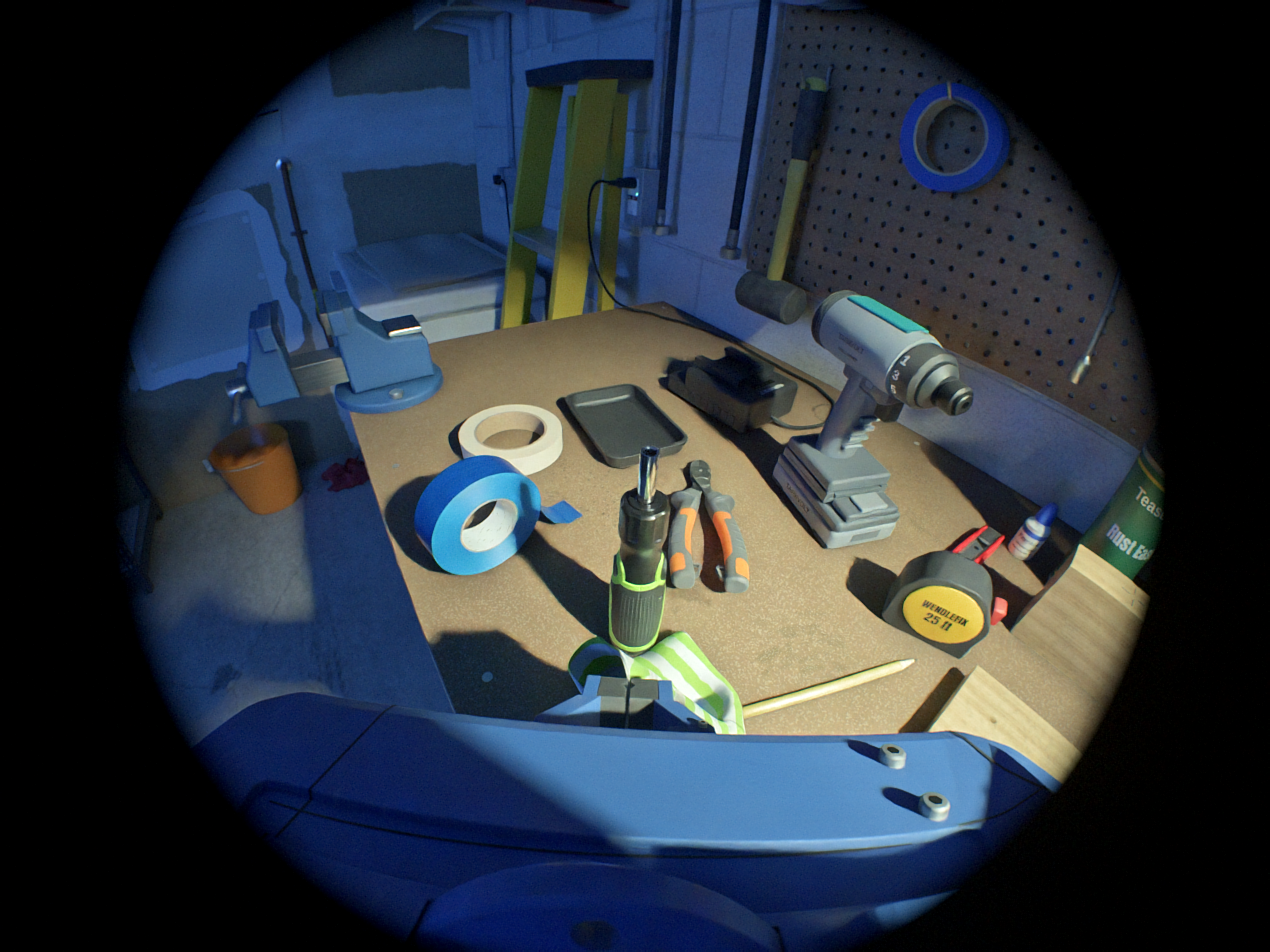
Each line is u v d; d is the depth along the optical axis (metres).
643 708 0.144
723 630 0.357
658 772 0.095
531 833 0.077
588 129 0.767
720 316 0.859
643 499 0.250
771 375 0.606
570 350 0.750
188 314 1.311
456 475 0.337
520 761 0.096
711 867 0.072
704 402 0.604
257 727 0.094
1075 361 0.373
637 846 0.076
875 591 0.394
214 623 1.237
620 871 0.055
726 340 0.823
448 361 0.696
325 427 1.826
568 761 0.097
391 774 0.087
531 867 0.056
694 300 0.904
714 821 0.081
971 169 0.389
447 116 1.458
